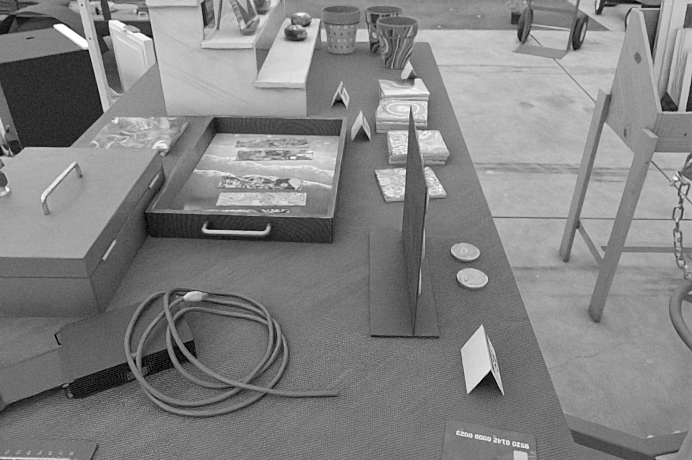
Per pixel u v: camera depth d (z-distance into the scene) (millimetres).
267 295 731
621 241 1613
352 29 1594
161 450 539
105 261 703
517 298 726
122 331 628
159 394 579
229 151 1068
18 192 771
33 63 2192
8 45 2326
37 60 2196
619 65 1666
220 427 561
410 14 5275
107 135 1112
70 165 783
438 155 1032
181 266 782
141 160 853
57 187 783
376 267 774
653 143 1450
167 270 775
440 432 557
